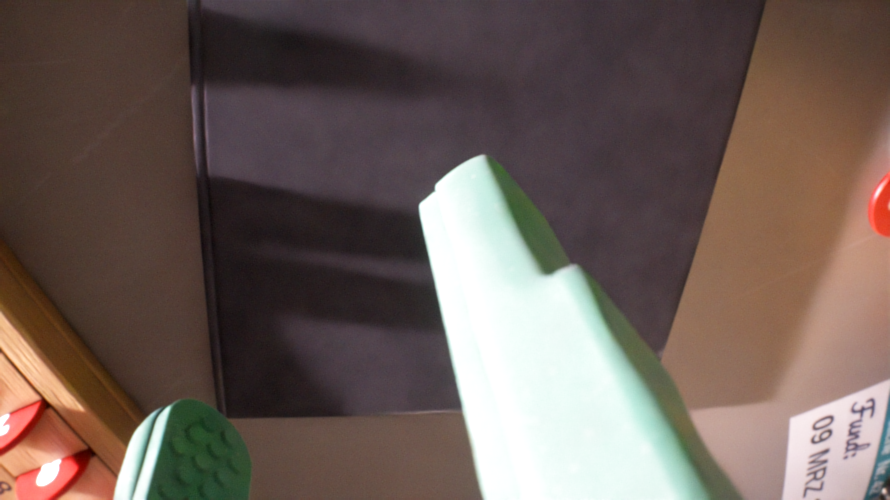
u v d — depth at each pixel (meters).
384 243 0.228
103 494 0.248
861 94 0.239
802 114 0.240
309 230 0.221
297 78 0.196
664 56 0.210
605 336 0.052
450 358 0.257
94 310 0.235
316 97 0.200
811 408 0.326
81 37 0.189
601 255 0.244
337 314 0.239
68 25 0.186
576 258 0.243
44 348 0.215
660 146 0.226
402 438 0.288
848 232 0.272
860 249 0.278
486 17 0.196
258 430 0.274
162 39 0.193
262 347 0.241
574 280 0.059
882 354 0.316
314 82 0.197
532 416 0.050
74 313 0.234
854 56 0.231
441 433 0.290
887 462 0.363
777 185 0.254
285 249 0.223
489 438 0.053
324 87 0.199
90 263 0.225
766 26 0.221
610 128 0.220
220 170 0.206
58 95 0.196
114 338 0.242
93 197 0.214
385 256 0.231
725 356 0.295
